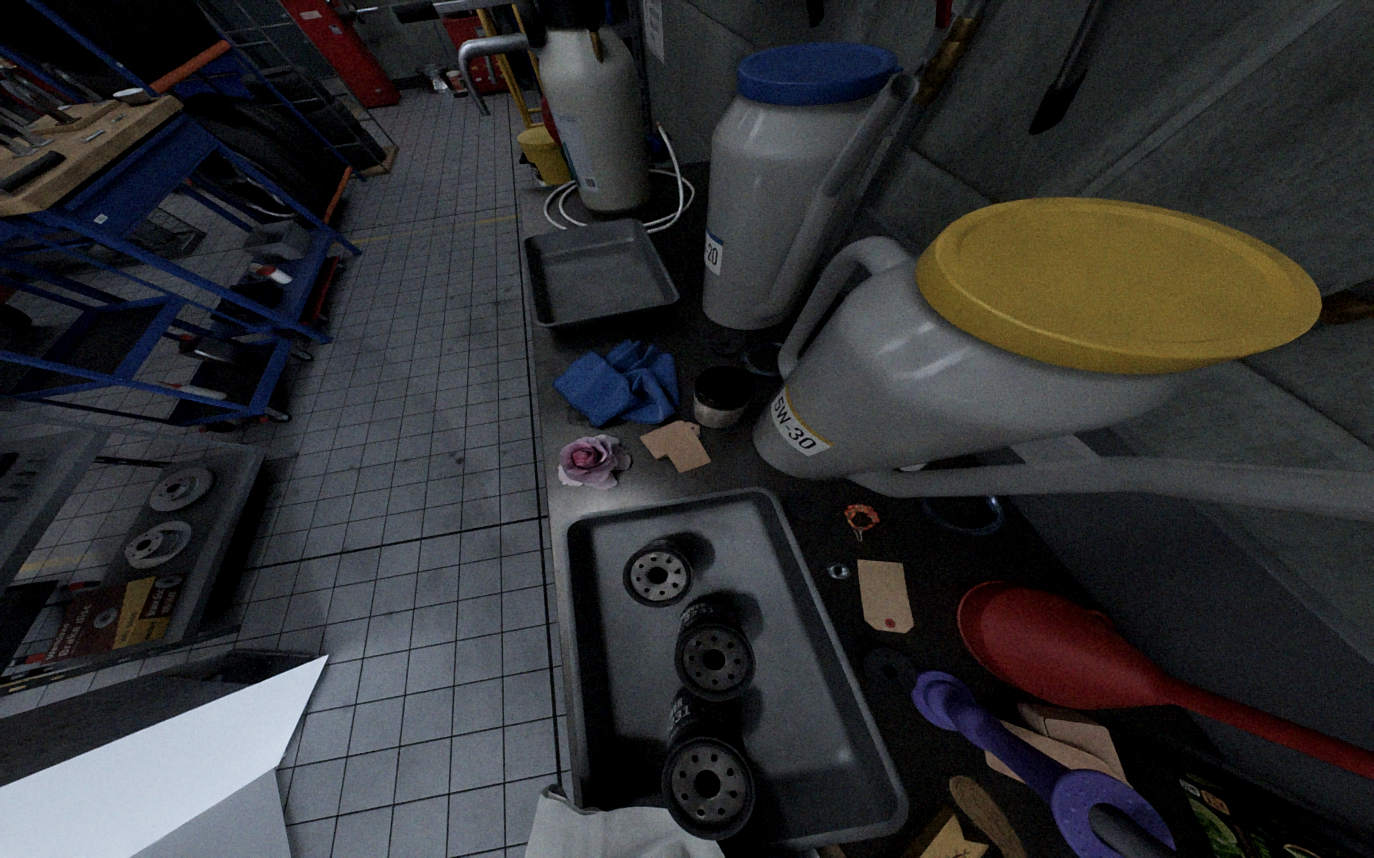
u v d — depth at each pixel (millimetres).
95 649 952
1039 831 215
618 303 496
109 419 1661
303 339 1864
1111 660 202
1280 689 192
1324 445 168
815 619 258
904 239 348
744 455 361
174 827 749
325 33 3171
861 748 228
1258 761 210
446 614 1116
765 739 245
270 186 1782
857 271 424
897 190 357
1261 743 206
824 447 222
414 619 1115
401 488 1361
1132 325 94
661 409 362
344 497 1358
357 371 1711
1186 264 105
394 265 2169
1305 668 181
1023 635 235
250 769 878
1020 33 228
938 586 287
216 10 3290
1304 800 195
